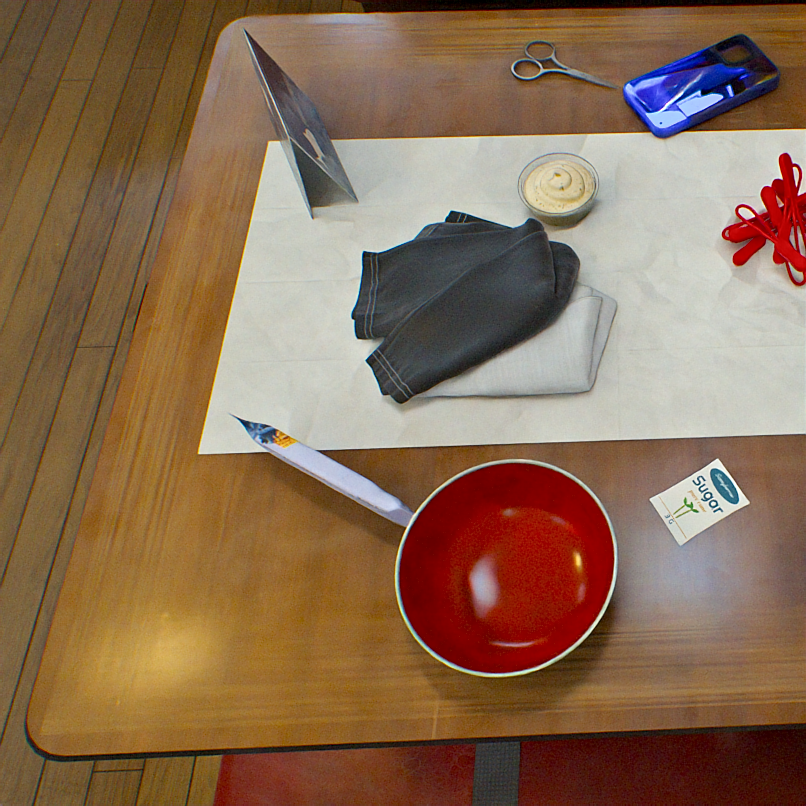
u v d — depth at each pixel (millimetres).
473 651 469
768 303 610
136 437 558
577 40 729
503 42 727
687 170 664
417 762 744
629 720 483
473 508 503
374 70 710
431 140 675
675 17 744
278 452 496
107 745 474
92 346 1443
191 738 476
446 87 703
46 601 1249
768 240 635
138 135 1656
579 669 496
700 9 749
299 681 491
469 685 491
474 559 507
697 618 510
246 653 497
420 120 686
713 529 535
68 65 1738
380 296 598
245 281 612
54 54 1751
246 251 624
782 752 751
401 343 567
